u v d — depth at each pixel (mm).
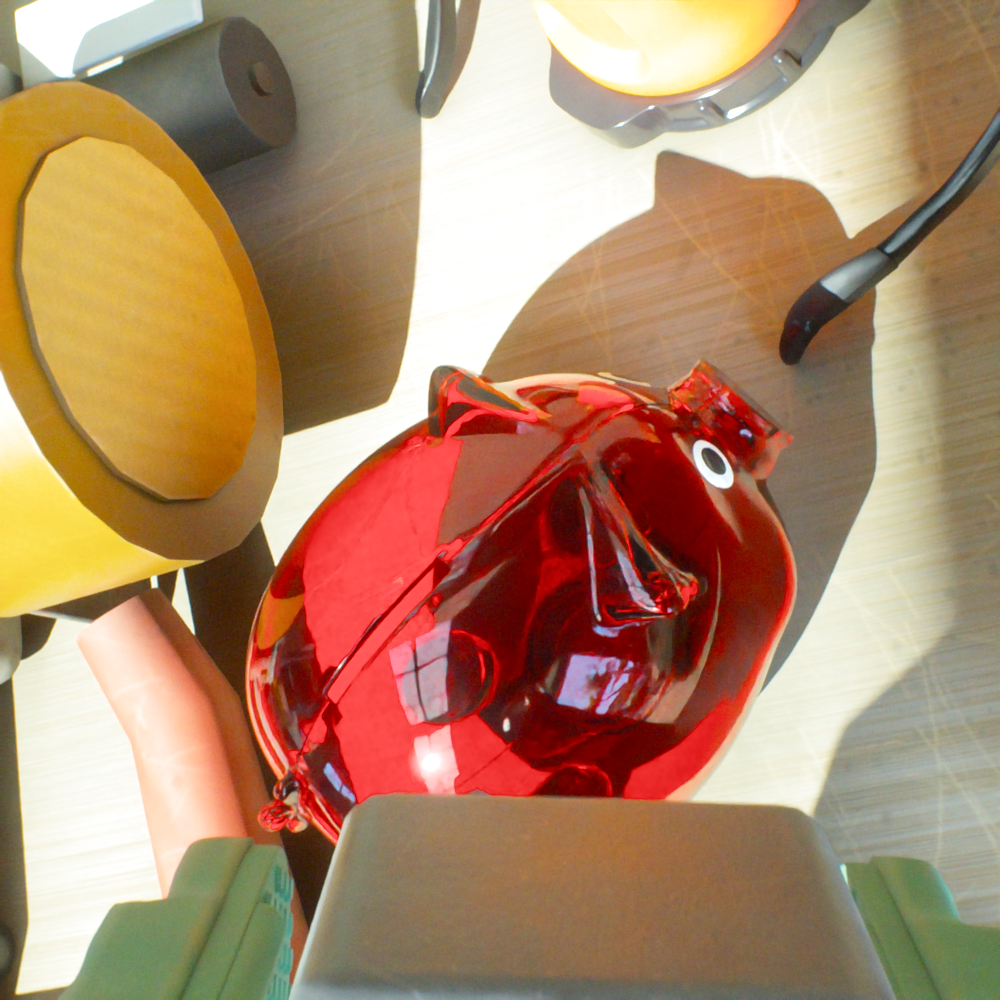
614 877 119
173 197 428
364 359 469
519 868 120
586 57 429
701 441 362
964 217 408
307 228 483
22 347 372
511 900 115
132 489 391
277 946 198
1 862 494
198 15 462
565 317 447
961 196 389
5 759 498
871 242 416
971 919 383
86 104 411
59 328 381
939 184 412
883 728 398
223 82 463
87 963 186
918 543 401
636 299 439
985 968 189
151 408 401
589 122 436
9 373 367
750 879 119
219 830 432
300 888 453
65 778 489
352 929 110
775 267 425
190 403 414
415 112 475
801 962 107
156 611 446
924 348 407
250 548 475
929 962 190
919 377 406
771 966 106
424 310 464
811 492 413
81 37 477
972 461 399
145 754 441
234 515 421
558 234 451
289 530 471
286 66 495
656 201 441
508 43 466
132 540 387
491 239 459
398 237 471
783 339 411
